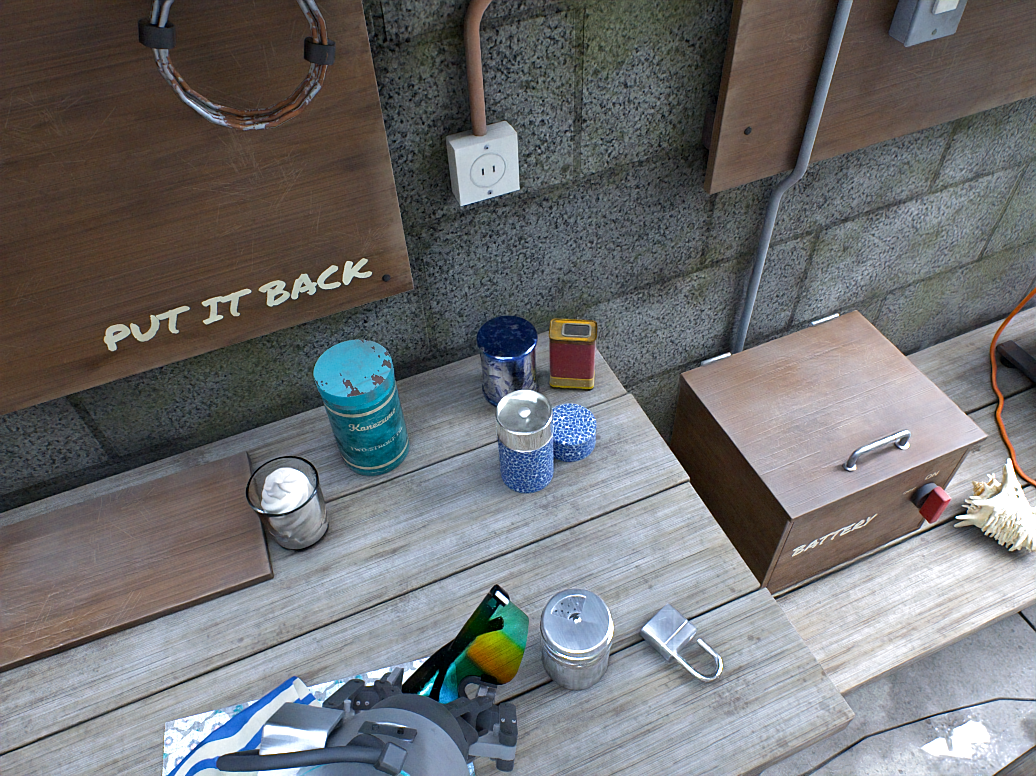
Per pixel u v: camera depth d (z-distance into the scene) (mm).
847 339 1271
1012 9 995
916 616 1240
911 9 897
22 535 914
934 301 1503
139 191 732
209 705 792
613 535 900
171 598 855
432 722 462
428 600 857
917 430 1149
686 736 755
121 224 747
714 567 869
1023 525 1265
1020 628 1652
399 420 933
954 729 1527
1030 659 1609
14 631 837
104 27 630
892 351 1251
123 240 758
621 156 956
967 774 1475
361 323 976
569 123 893
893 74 991
